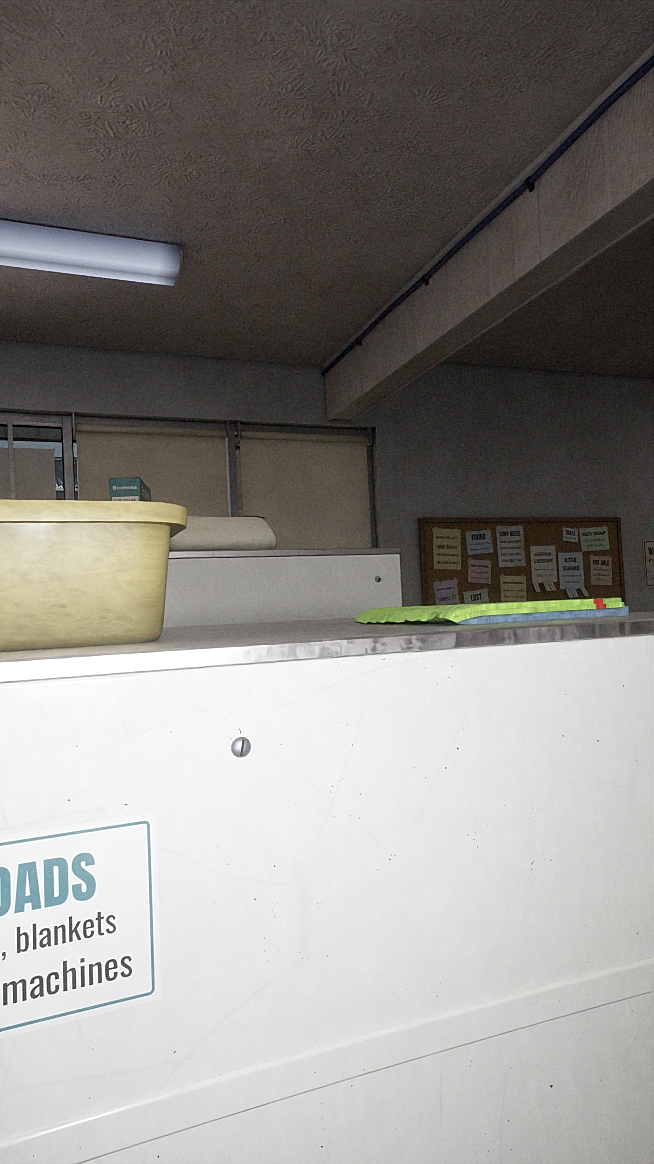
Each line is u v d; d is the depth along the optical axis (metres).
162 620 0.547
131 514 0.507
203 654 0.421
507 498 4.832
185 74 2.016
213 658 0.423
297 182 2.529
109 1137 0.389
